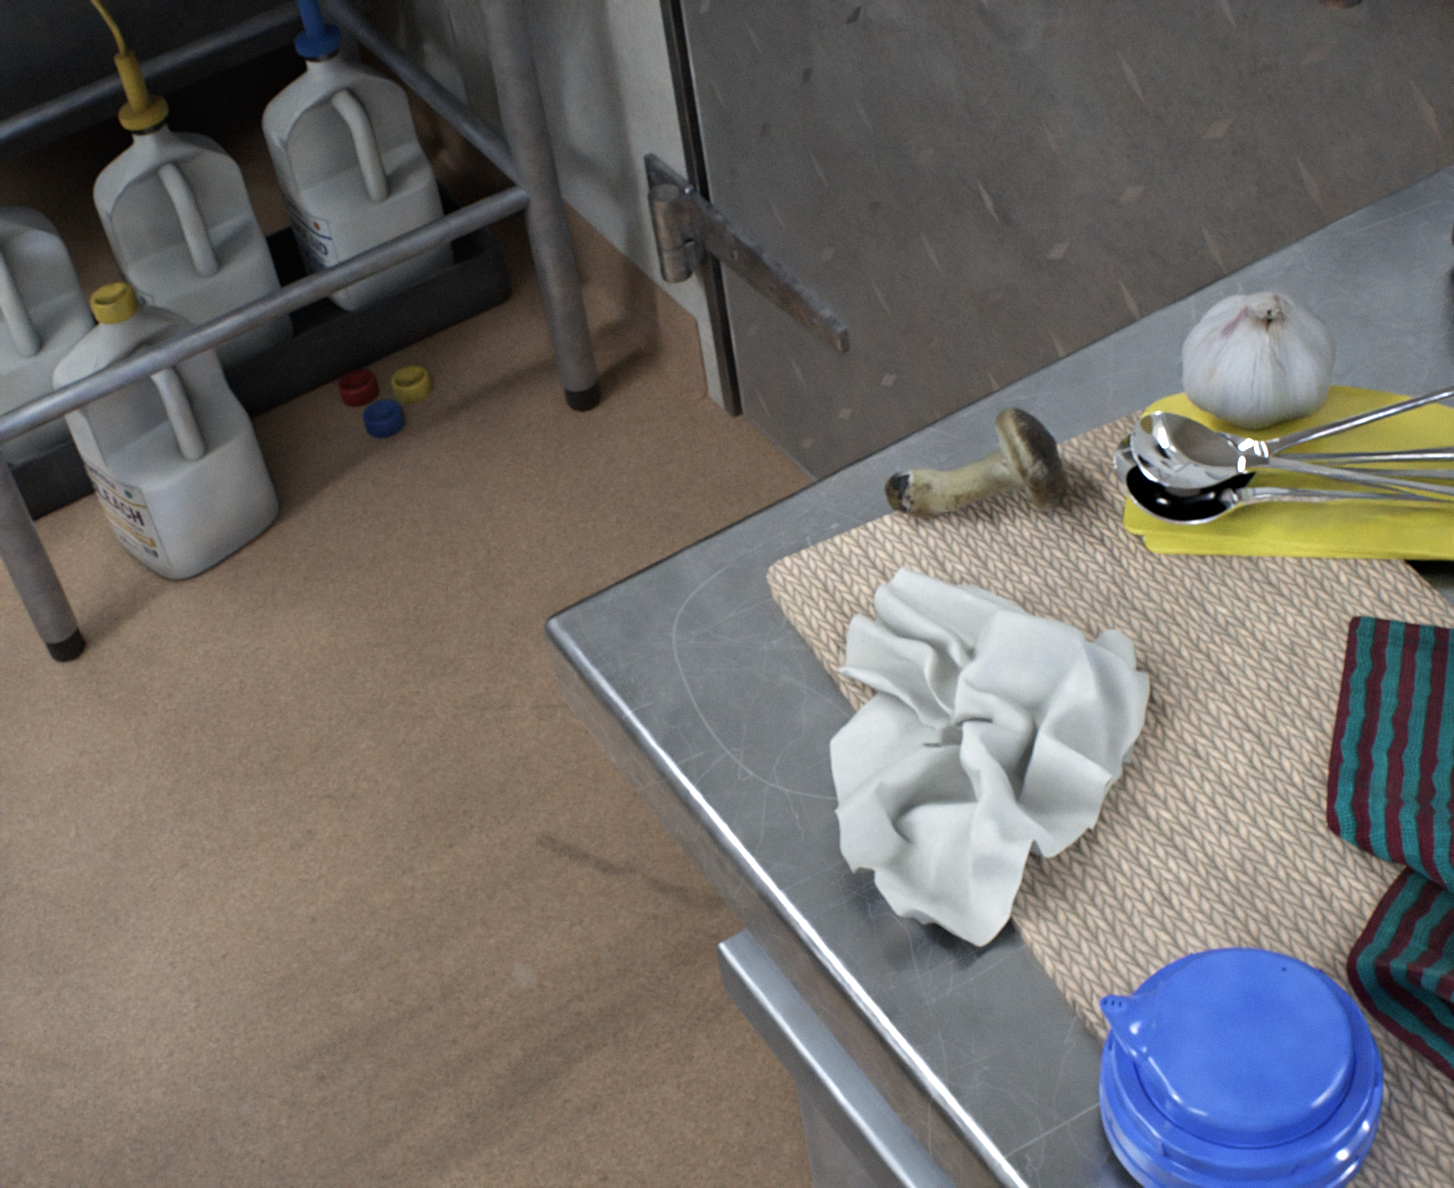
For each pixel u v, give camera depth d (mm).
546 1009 1699
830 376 1933
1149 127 1314
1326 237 802
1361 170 1151
